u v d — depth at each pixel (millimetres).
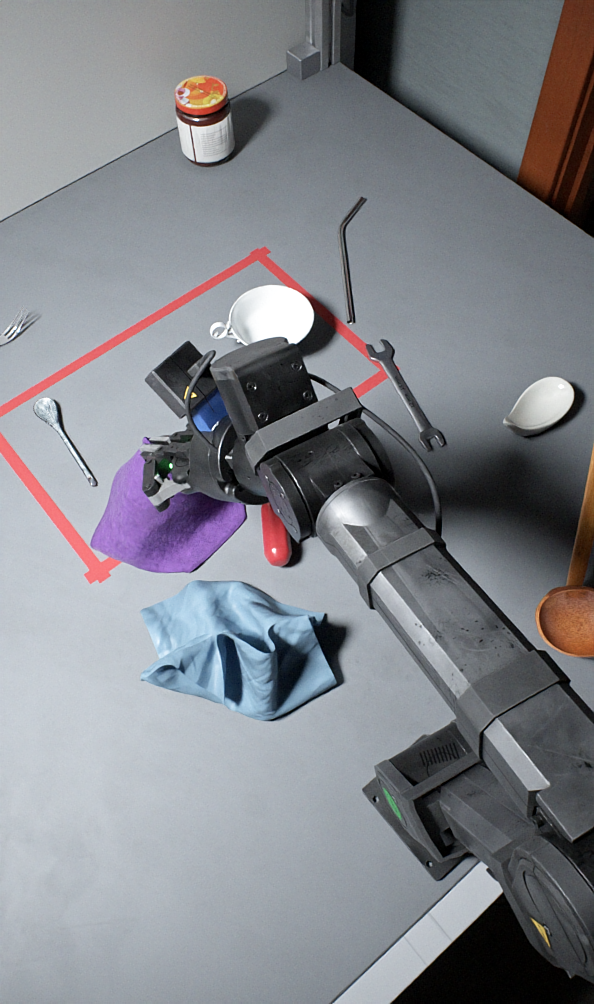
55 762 741
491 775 523
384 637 791
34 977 654
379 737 743
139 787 728
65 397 947
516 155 1339
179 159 1150
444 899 677
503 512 854
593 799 328
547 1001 1221
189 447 658
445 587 418
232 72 1181
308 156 1144
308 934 665
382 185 1109
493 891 679
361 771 729
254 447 528
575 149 1243
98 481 889
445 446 897
